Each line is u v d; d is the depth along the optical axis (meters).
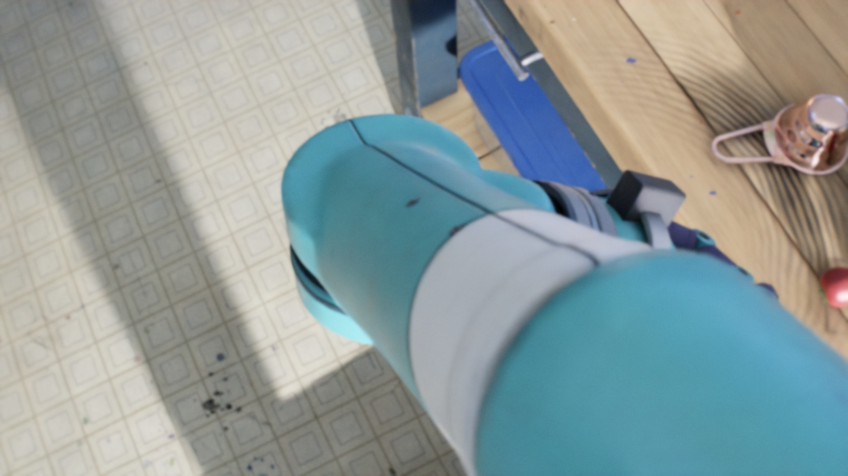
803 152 0.563
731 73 0.605
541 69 0.783
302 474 1.395
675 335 0.150
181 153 1.636
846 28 0.617
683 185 0.573
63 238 1.579
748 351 0.145
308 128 1.644
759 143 0.582
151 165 1.629
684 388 0.142
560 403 0.152
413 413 1.426
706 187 0.571
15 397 1.464
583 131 0.757
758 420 0.134
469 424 0.179
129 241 1.570
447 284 0.209
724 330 0.150
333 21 1.738
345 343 1.478
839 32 0.615
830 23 0.619
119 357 1.485
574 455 0.146
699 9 0.627
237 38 1.733
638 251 0.170
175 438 1.426
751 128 0.580
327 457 1.404
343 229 0.287
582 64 0.613
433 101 1.360
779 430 0.132
